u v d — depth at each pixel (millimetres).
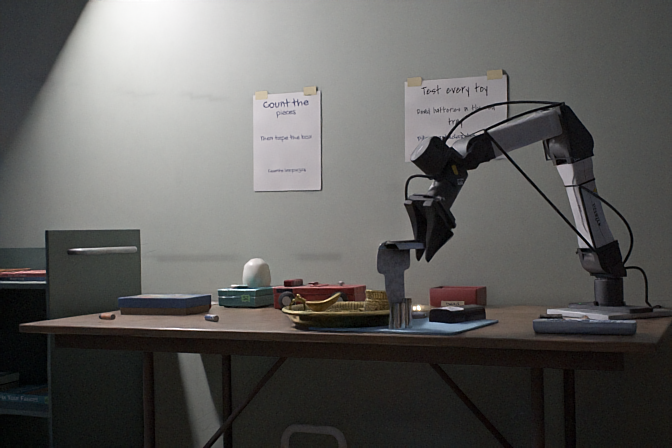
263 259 2636
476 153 1854
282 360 2210
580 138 1952
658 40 2191
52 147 2953
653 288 2199
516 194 2334
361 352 1809
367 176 2502
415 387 2448
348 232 2526
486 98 2363
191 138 2735
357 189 2514
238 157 2669
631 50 2217
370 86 2497
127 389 2666
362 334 1755
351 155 2521
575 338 1615
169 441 2773
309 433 2578
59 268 2411
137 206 2817
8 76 3027
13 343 2930
